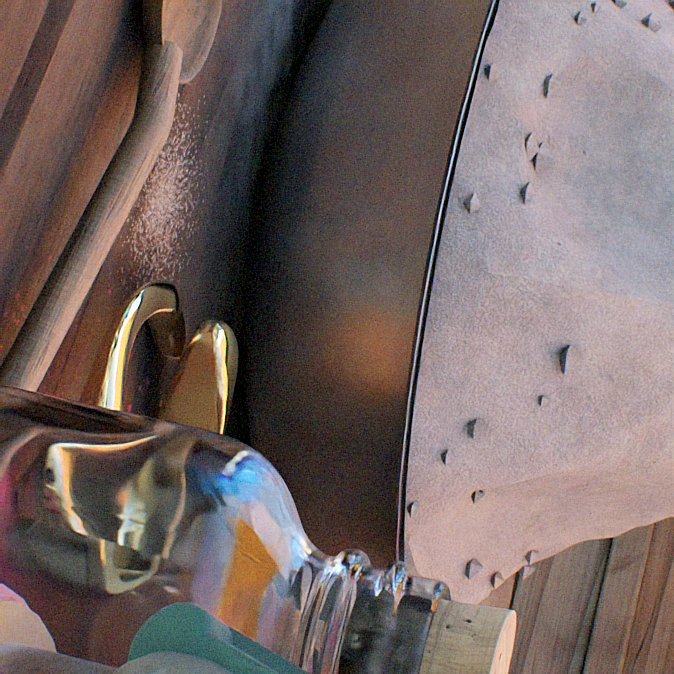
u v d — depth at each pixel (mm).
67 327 294
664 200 418
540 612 1706
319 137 399
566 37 411
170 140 360
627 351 407
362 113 395
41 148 299
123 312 326
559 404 409
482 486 416
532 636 1697
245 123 407
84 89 312
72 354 331
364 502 410
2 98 281
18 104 291
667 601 1698
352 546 425
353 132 395
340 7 415
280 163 409
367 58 400
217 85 382
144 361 371
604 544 1729
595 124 419
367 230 390
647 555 1721
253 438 427
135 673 70
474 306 389
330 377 399
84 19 306
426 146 386
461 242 386
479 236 386
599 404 412
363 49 402
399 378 389
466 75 388
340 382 398
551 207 402
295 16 429
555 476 430
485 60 400
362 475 405
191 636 71
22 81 292
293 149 404
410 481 407
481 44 384
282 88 430
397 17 404
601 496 444
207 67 373
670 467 432
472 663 192
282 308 402
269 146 429
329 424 403
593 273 397
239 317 436
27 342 289
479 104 395
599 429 415
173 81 321
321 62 408
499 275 387
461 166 389
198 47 347
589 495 444
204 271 398
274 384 409
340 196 393
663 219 416
